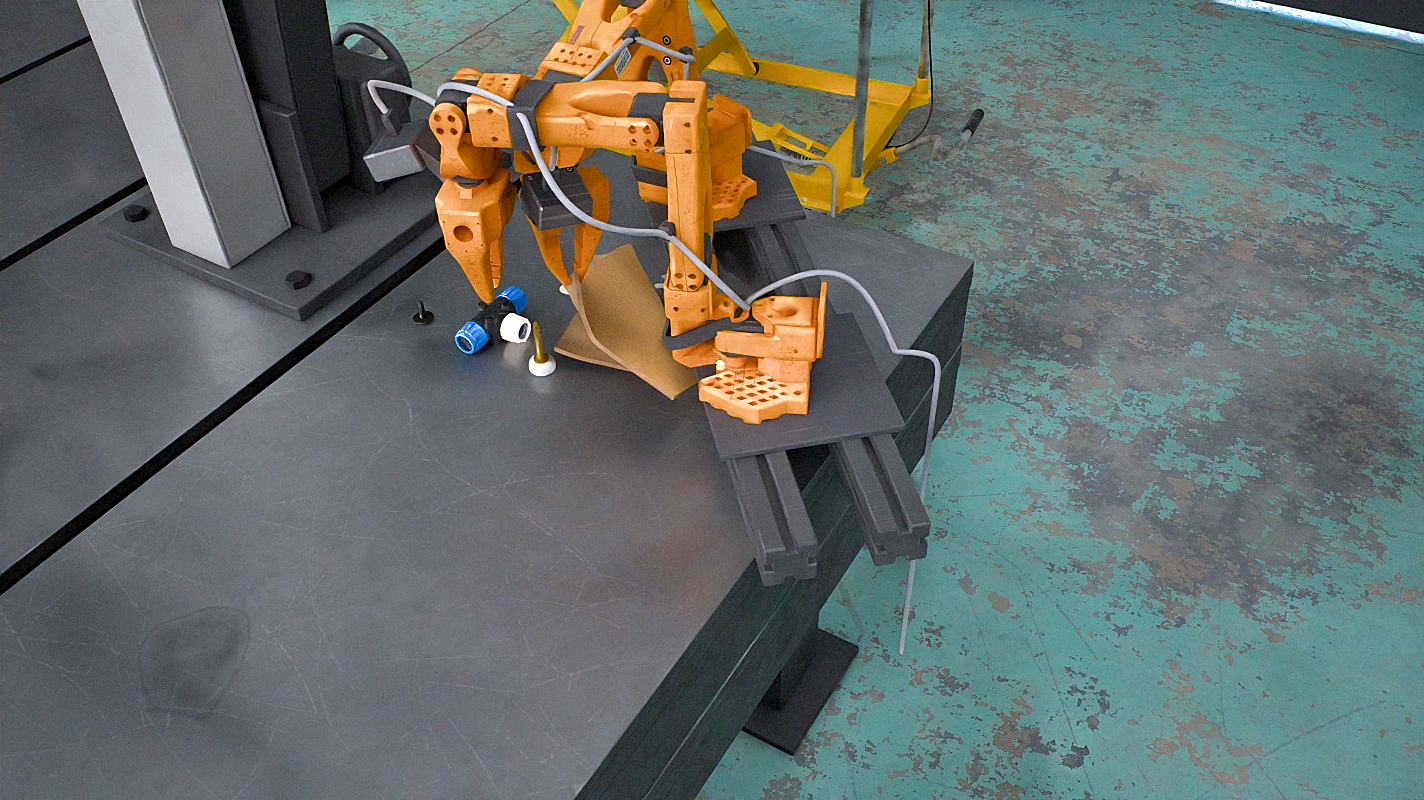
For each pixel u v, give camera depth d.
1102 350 1.986
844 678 1.522
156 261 1.199
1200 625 1.564
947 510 1.730
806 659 1.497
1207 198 2.317
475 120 0.809
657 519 0.917
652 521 0.916
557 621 0.848
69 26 1.633
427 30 2.988
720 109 1.157
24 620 0.861
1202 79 2.678
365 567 0.890
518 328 1.063
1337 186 2.336
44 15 1.664
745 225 1.135
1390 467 1.765
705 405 0.945
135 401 1.039
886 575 1.644
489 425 1.002
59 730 0.791
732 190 1.147
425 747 0.775
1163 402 1.887
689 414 1.005
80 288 1.168
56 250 1.220
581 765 0.762
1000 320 2.053
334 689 0.810
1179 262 2.163
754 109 2.632
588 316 1.010
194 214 1.127
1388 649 1.525
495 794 0.748
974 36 2.869
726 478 0.948
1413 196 2.302
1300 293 2.085
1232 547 1.661
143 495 0.953
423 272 1.169
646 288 1.067
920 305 1.106
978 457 1.809
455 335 1.062
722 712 0.946
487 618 0.851
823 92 2.680
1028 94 2.647
